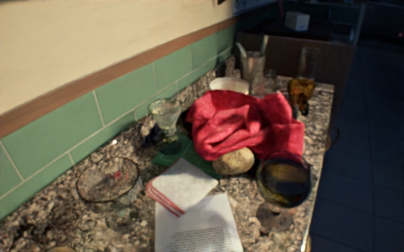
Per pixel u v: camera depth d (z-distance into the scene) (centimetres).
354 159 181.7
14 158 37.2
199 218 44.0
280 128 52.1
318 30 111.6
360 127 218.8
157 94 68.4
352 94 278.7
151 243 40.0
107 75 49.9
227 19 95.3
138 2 53.2
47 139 42.1
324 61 92.3
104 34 47.6
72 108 45.3
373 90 286.8
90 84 46.7
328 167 176.2
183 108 78.2
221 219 43.5
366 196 149.9
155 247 39.2
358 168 172.9
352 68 355.0
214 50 93.7
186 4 69.7
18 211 37.6
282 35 103.3
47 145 42.3
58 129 43.7
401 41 488.8
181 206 45.7
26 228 38.9
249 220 43.1
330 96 84.0
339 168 174.4
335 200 149.7
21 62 34.8
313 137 63.7
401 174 163.4
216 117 57.9
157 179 52.0
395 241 119.8
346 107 252.3
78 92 44.8
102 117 52.8
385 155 182.8
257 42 102.6
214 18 87.2
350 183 161.0
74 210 46.2
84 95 47.1
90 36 44.8
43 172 42.7
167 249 38.9
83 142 49.7
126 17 51.4
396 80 313.3
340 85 93.5
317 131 66.0
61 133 44.5
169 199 47.2
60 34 39.4
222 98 71.1
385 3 477.7
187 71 79.7
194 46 79.7
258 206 45.7
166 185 50.4
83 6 41.7
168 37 66.3
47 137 42.0
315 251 121.7
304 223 41.8
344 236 127.3
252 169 54.4
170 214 44.9
